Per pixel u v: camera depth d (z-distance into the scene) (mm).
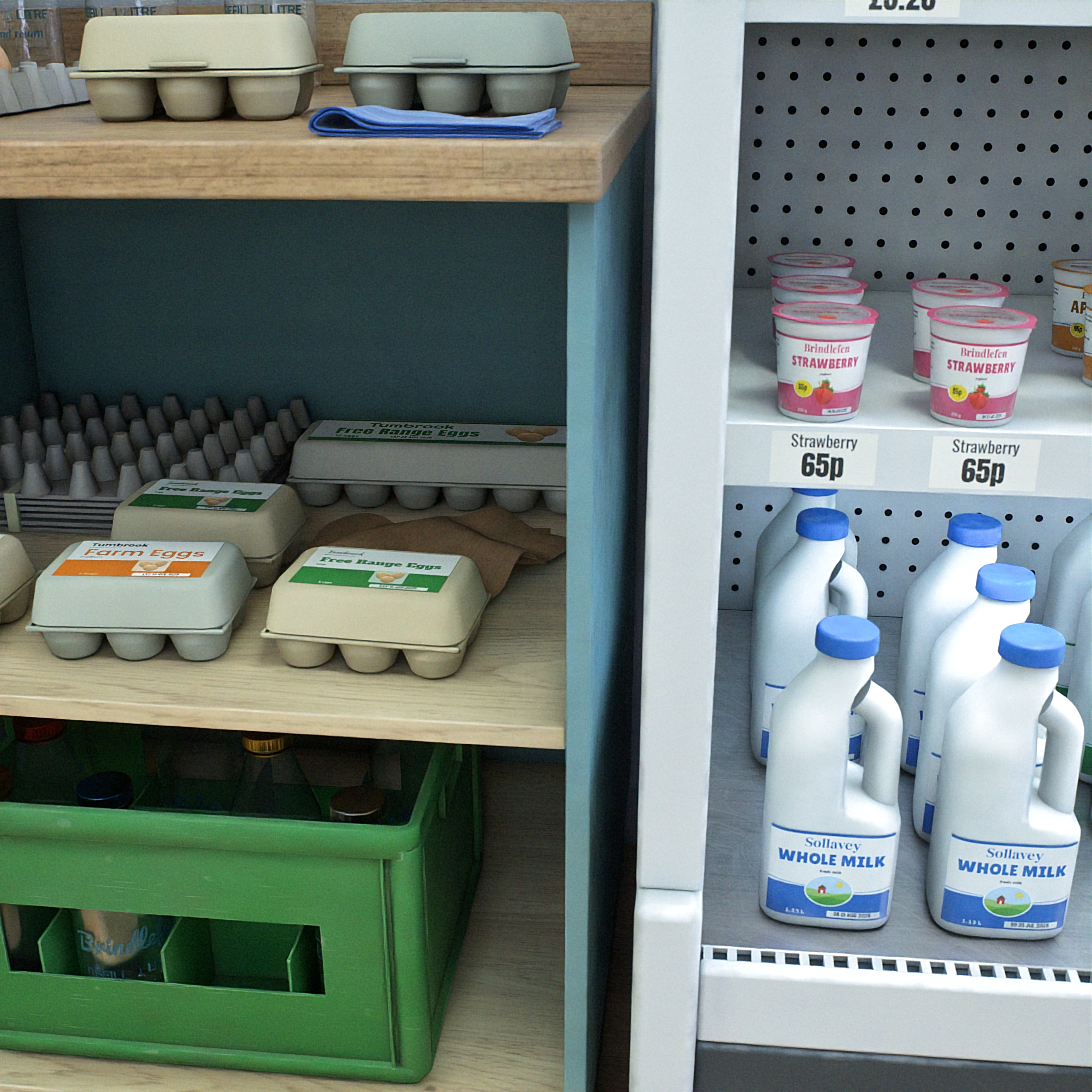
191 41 904
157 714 987
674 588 734
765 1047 833
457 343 1468
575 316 838
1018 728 863
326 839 1055
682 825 788
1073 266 1036
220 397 1522
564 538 1269
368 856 1057
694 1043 829
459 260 1434
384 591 1000
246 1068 1160
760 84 1235
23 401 1507
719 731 1188
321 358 1492
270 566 1170
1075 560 1149
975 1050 814
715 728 1193
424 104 952
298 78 931
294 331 1484
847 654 867
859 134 1241
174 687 1008
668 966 802
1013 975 892
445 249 1432
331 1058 1144
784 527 1172
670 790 781
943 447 844
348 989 1117
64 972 1184
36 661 1049
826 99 1233
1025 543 1365
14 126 913
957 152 1236
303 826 1054
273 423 1405
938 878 919
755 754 1133
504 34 913
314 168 794
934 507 1362
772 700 1101
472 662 1047
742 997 819
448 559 1056
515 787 1594
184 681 1017
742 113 1246
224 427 1406
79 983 1144
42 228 1474
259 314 1482
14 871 1107
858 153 1247
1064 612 1163
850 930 929
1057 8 773
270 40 903
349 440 1348
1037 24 777
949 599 1058
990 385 851
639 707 1624
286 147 791
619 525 1189
